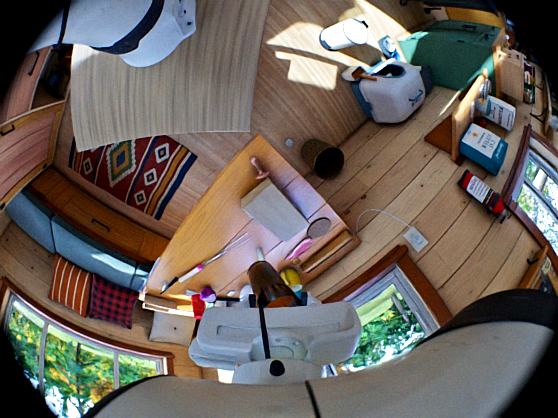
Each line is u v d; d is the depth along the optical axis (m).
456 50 0.324
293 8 0.520
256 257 0.627
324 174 1.156
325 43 0.698
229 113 0.298
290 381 0.080
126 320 0.826
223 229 0.499
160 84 0.211
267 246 0.605
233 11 0.156
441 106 0.708
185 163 1.002
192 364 1.040
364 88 0.835
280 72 0.817
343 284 0.776
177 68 0.204
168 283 0.587
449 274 0.446
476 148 0.399
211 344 0.135
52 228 0.411
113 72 0.143
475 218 0.428
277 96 0.917
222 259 0.582
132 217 1.082
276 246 0.620
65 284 0.476
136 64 0.154
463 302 0.345
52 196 0.430
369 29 0.645
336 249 0.698
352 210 0.943
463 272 0.399
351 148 1.171
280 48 0.710
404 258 0.615
